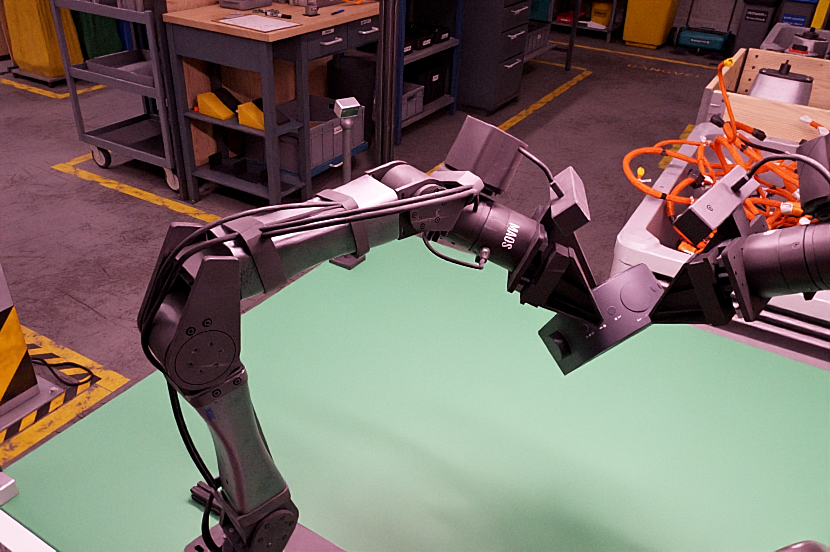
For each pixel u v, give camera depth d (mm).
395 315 1370
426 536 924
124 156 3971
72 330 2532
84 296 2725
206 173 3418
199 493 942
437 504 971
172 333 573
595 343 758
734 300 1425
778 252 622
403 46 4033
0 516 923
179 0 3110
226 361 603
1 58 5252
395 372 1217
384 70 1484
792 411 1178
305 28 2983
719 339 1352
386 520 944
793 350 1419
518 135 4606
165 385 1159
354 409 1130
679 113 5207
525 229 738
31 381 2176
